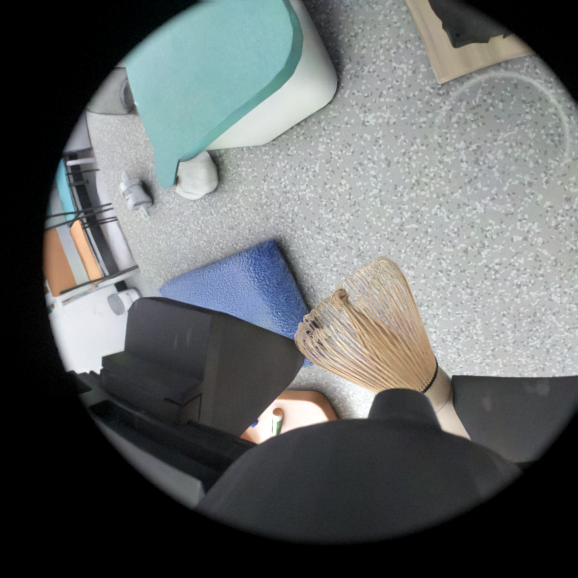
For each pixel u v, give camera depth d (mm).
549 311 171
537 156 145
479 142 155
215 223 266
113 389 56
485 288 185
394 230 197
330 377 279
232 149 228
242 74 108
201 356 61
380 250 207
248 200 240
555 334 174
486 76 140
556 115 131
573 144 133
